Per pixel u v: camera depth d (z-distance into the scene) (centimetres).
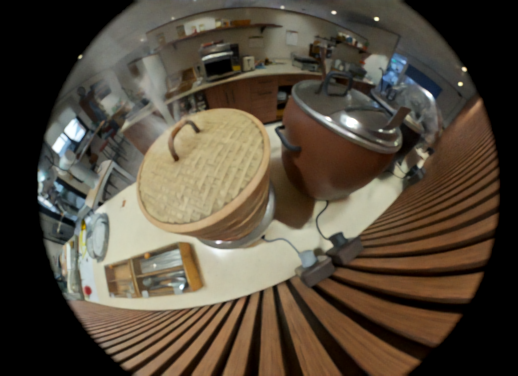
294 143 27.0
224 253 36.8
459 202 6.2
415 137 26.9
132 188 45.7
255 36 96.3
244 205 15.4
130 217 39.1
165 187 14.0
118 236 34.1
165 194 13.7
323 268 23.5
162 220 12.9
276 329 11.6
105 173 51.7
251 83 118.1
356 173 22.2
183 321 17.4
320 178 27.9
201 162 15.3
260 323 16.0
